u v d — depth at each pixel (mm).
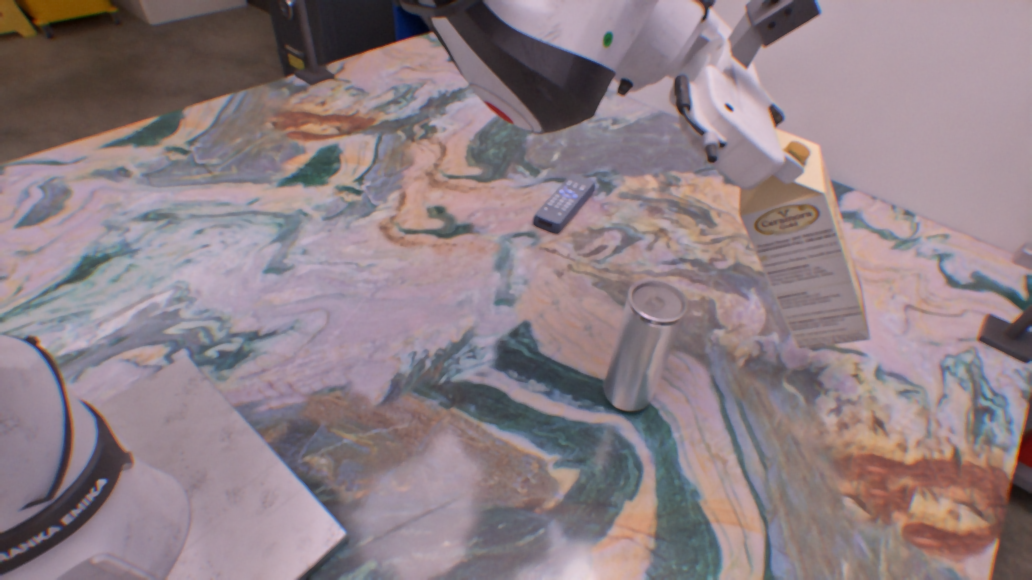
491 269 789
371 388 631
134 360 639
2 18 2855
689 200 945
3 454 325
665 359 573
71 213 819
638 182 976
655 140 1088
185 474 530
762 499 564
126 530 423
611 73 330
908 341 738
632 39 333
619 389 607
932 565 527
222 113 1059
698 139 401
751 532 539
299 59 2573
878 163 956
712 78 410
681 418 628
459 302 738
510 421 612
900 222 937
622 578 501
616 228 876
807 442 616
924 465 604
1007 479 598
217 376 630
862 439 623
